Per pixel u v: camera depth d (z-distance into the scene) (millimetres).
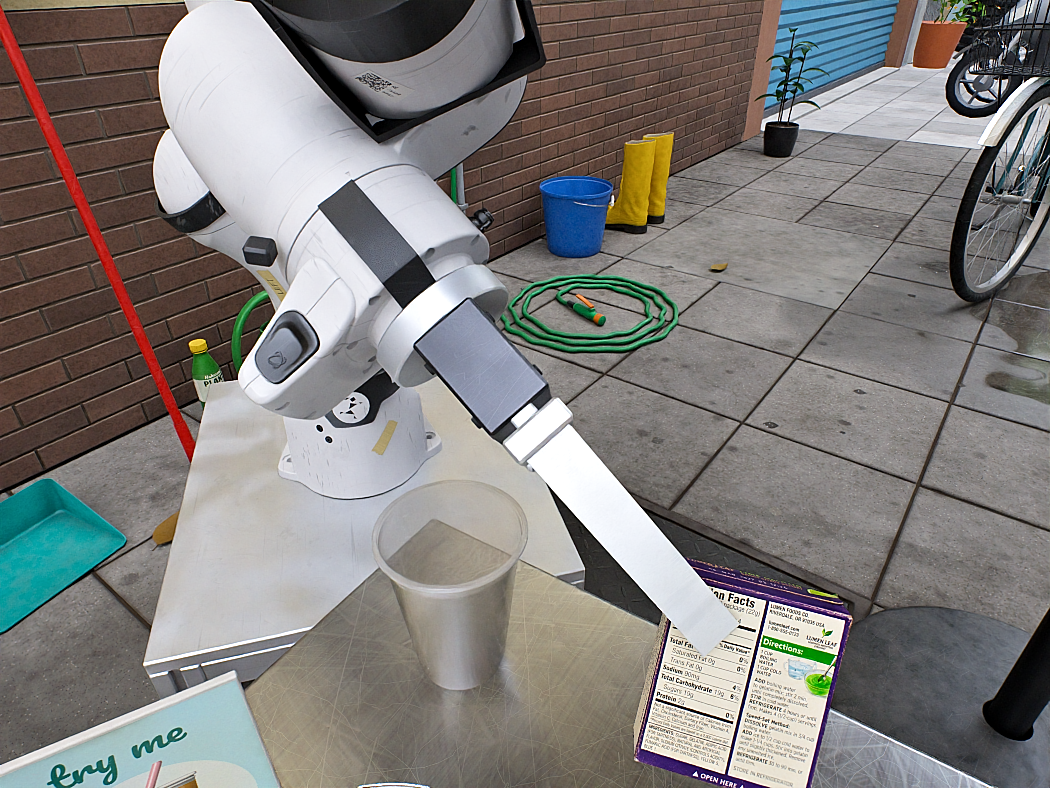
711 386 1811
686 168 3789
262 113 299
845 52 5900
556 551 660
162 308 1627
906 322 2120
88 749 263
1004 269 2278
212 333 1754
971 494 1433
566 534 680
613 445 1592
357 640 485
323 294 291
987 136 1866
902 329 2079
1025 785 848
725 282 2401
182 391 1738
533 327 2115
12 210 1324
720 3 3445
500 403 278
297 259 300
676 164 3631
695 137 3713
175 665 567
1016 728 885
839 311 2190
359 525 693
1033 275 2431
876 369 1876
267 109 299
